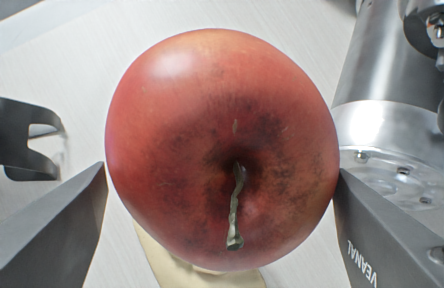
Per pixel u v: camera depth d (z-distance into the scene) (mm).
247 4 371
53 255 95
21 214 94
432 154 241
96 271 314
